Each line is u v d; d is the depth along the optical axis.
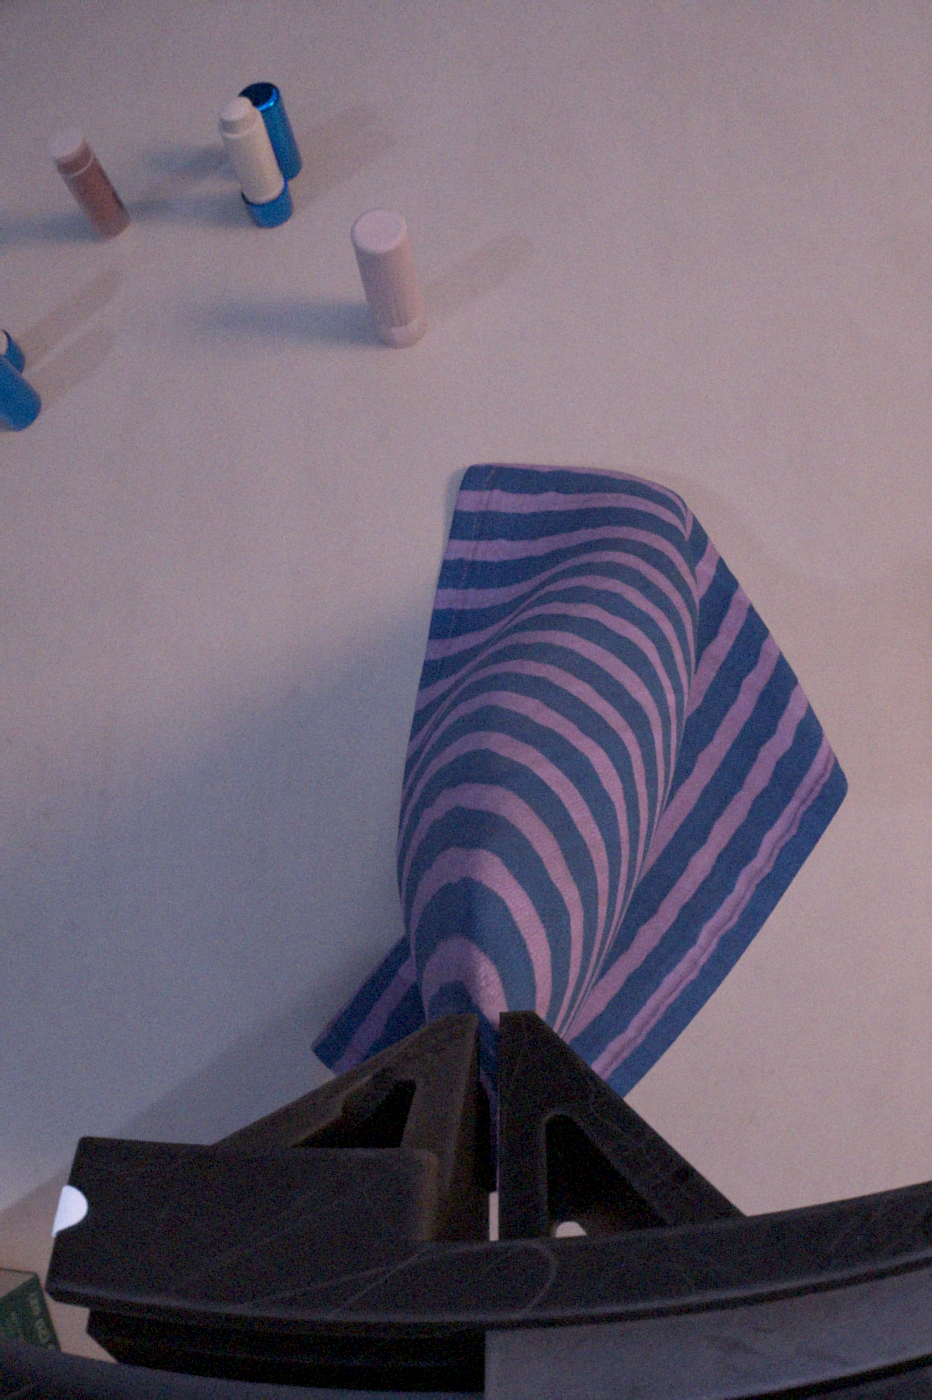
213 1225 0.074
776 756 0.352
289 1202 0.076
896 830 0.351
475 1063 0.118
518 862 0.166
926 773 0.354
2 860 0.364
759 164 0.402
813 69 0.412
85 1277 0.069
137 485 0.388
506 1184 0.103
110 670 0.375
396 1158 0.079
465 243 0.400
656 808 0.235
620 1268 0.068
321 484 0.384
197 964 0.355
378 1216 0.074
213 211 0.409
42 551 0.385
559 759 0.204
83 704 0.373
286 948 0.355
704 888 0.350
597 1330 0.066
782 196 0.399
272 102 0.362
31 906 0.361
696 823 0.354
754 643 0.360
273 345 0.395
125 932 0.358
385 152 0.410
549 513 0.358
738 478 0.377
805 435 0.379
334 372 0.392
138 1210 0.075
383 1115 0.107
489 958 0.140
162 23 0.436
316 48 0.425
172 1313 0.068
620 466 0.379
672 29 0.419
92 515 0.386
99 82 0.431
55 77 0.434
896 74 0.411
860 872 0.350
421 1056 0.113
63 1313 0.330
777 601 0.368
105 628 0.378
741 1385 0.060
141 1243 0.072
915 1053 0.337
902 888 0.348
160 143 0.419
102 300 0.404
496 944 0.144
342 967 0.353
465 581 0.369
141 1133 0.344
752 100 0.409
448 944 0.157
